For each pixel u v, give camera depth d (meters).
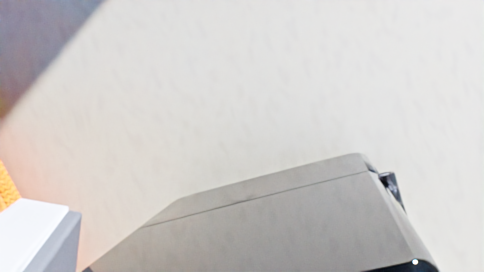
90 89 0.095
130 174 0.095
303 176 0.075
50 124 0.097
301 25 0.087
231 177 0.092
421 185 0.086
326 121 0.088
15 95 0.098
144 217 0.095
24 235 0.057
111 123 0.095
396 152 0.086
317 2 0.086
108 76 0.094
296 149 0.089
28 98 0.097
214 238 0.052
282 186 0.071
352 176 0.064
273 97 0.089
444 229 0.086
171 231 0.062
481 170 0.084
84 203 0.097
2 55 0.097
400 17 0.084
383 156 0.086
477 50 0.082
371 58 0.085
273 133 0.089
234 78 0.090
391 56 0.085
